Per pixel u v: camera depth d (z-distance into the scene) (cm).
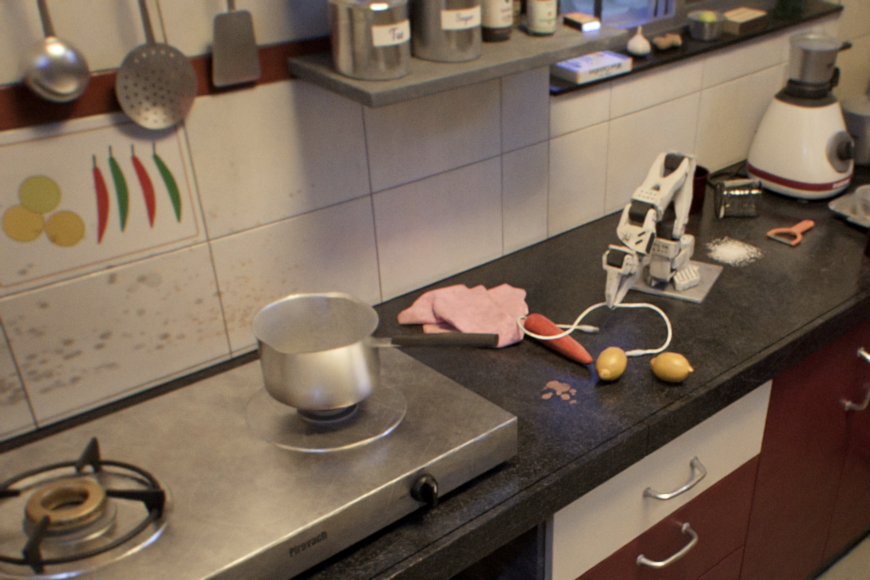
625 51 222.4
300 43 158.7
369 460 138.1
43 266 145.1
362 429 143.6
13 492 123.4
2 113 134.3
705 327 190.0
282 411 146.2
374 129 174.3
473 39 161.5
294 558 127.7
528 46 170.9
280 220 168.7
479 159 194.0
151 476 130.6
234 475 134.1
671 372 170.8
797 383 201.6
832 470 234.8
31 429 153.7
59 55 131.8
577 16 181.0
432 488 136.9
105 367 157.6
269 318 143.0
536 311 191.9
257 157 161.1
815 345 195.4
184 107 147.9
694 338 186.5
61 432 154.3
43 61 131.2
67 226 145.2
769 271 209.8
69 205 144.2
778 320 193.3
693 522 194.3
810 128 232.1
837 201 234.5
